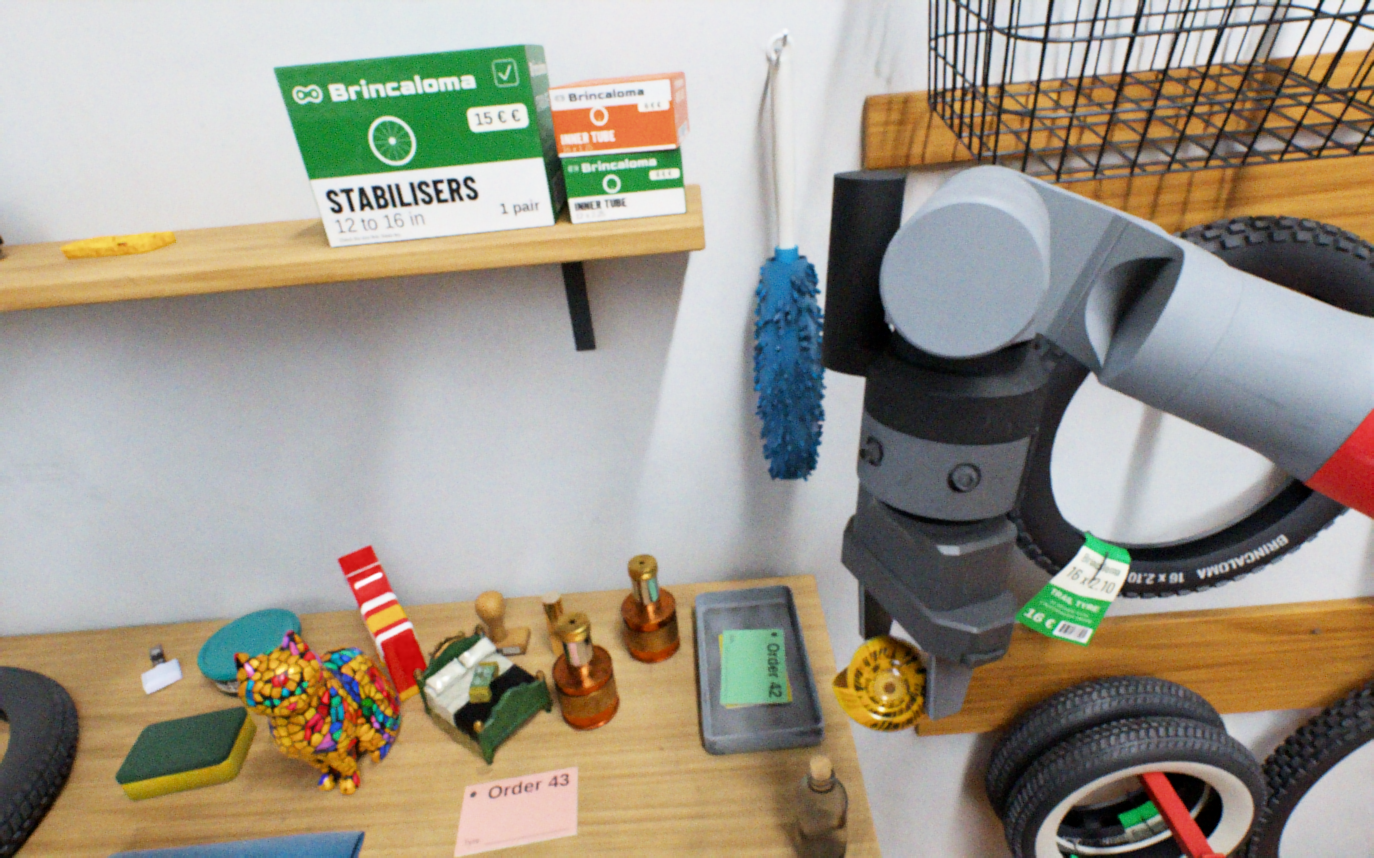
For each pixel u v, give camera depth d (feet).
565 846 1.957
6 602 2.909
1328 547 2.912
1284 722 3.396
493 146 1.711
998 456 1.127
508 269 2.316
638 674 2.476
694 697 2.368
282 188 2.186
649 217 1.803
